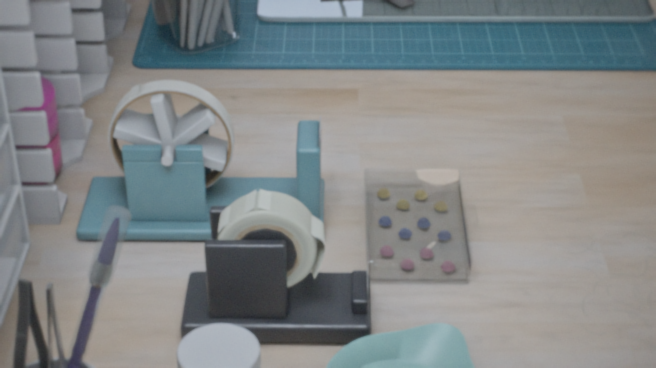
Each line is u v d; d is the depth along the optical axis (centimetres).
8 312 74.9
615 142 91.3
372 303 75.5
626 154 89.9
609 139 91.6
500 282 77.2
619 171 87.9
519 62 101.3
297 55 102.4
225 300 71.0
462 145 91.0
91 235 80.3
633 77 99.7
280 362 71.0
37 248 80.4
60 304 75.5
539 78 99.6
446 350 70.4
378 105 96.0
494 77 99.7
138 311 74.9
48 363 58.7
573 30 106.2
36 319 59.2
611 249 80.1
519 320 74.1
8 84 76.5
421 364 70.5
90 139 91.8
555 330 73.3
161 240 81.1
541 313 74.7
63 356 59.2
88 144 91.2
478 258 79.3
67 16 85.1
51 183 85.9
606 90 97.9
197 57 102.1
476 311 74.8
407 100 96.6
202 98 77.6
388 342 70.5
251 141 91.5
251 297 70.9
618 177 87.3
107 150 90.5
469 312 74.8
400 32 105.9
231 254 69.1
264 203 69.1
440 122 93.8
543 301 75.6
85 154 90.0
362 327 71.3
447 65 100.9
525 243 80.7
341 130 92.8
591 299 75.8
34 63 75.6
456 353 69.8
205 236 80.3
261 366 70.7
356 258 79.4
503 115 94.6
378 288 76.8
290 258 70.1
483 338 72.7
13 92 76.8
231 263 69.5
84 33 97.3
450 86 98.5
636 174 87.6
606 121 93.8
